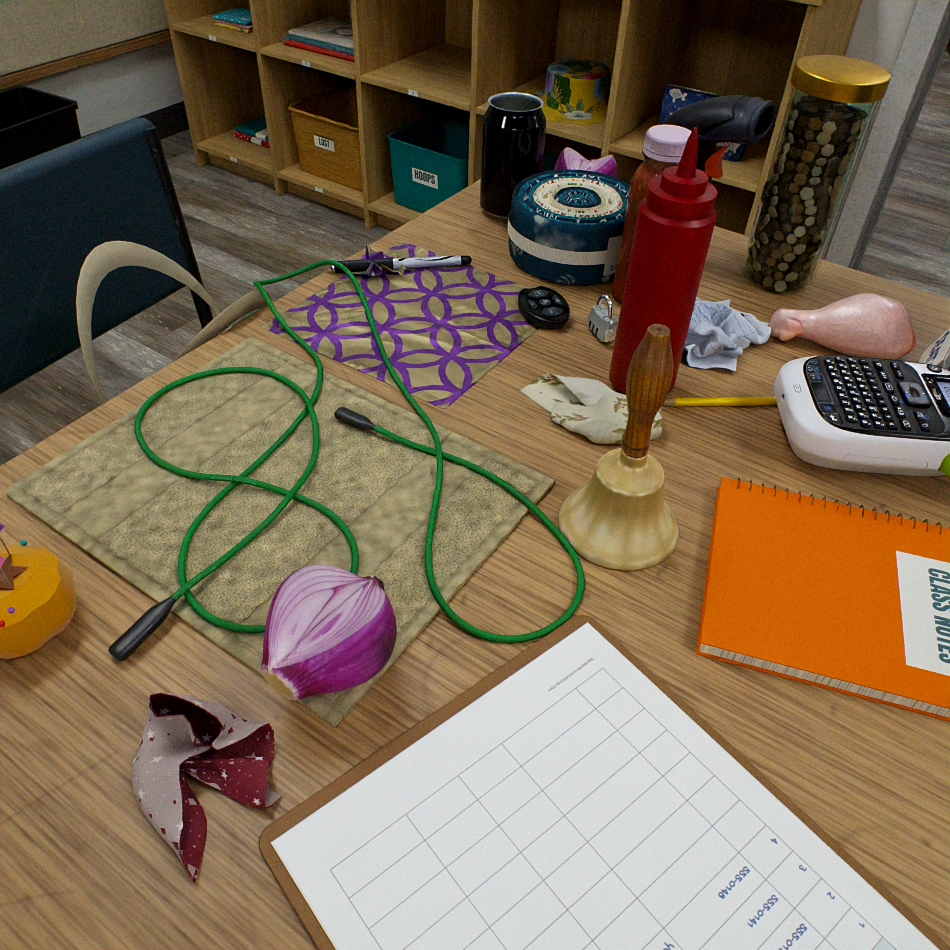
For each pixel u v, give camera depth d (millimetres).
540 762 425
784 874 387
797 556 525
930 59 1748
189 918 368
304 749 430
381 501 561
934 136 3200
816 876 386
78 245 905
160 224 989
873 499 584
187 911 370
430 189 2302
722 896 379
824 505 558
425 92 2074
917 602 500
